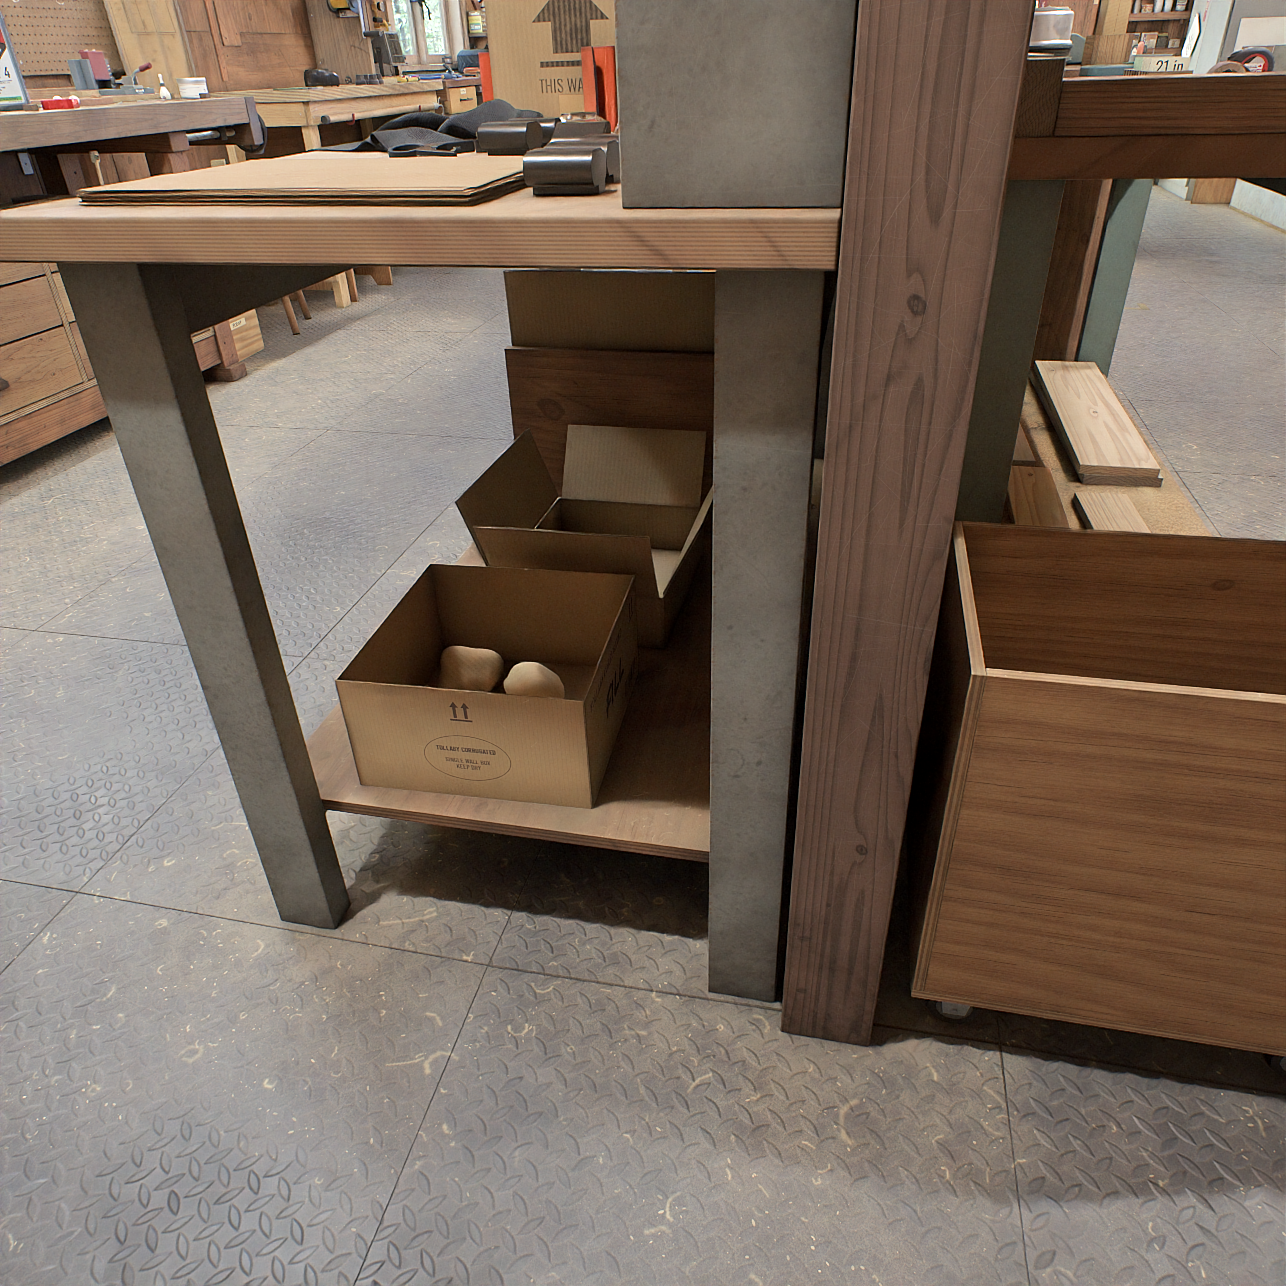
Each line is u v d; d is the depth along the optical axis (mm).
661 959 1162
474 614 1369
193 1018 1110
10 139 2389
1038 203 920
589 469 1681
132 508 2423
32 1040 1091
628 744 1226
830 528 731
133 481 903
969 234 604
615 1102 1004
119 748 1560
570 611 1336
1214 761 777
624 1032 1076
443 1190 932
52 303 2622
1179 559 994
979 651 812
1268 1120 966
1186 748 776
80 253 758
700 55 619
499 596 1344
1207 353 3312
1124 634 1052
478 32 6374
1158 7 7120
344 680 1088
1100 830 838
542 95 1377
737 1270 862
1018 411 1028
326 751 1233
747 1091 1011
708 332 1589
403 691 1078
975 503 1092
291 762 1080
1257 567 981
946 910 929
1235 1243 869
